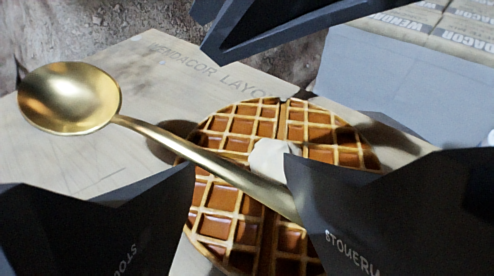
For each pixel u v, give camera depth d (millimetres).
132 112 248
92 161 204
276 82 276
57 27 738
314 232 75
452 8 997
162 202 69
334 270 64
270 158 157
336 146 184
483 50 723
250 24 69
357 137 190
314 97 255
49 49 855
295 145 176
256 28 70
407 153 198
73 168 199
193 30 957
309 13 68
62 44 769
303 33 68
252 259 135
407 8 989
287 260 132
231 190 167
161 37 377
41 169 199
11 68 1619
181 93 268
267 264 134
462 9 990
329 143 193
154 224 64
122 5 736
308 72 1586
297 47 1479
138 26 796
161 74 298
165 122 235
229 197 163
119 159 204
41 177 193
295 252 137
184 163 95
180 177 83
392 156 197
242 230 147
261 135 203
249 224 149
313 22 66
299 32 68
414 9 981
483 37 791
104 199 54
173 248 75
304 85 1549
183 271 142
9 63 1625
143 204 58
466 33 812
